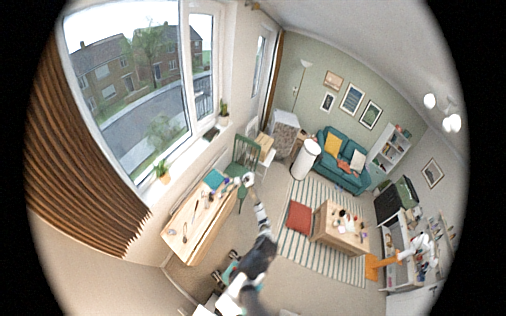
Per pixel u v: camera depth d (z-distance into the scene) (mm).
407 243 734
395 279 756
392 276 817
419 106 787
